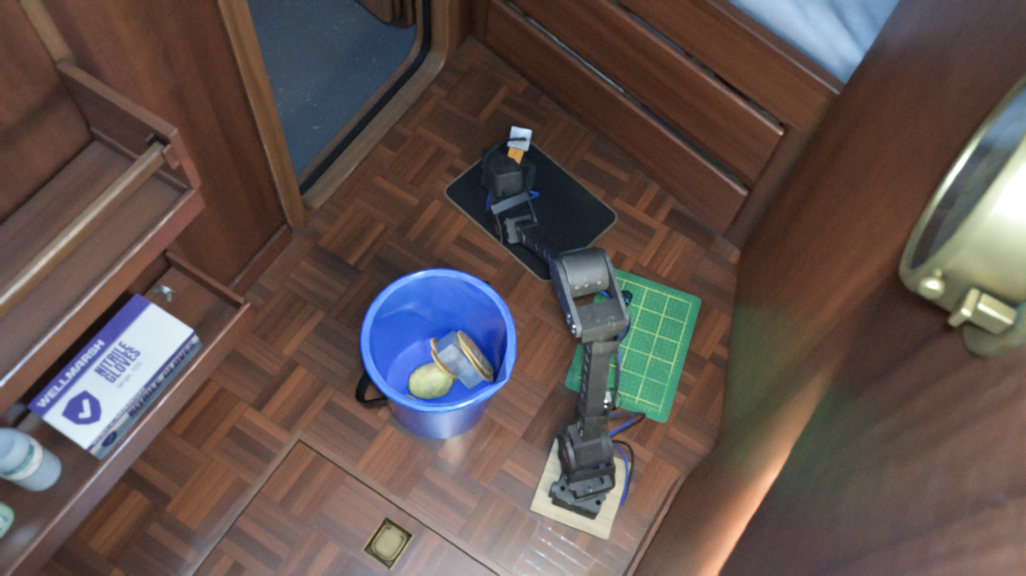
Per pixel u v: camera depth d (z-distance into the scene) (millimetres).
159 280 1547
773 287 1490
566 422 1779
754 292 1615
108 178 1197
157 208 1182
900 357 684
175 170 1141
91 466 1397
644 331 1879
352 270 1894
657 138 1902
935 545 423
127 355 1415
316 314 1842
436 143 2058
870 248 1080
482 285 1606
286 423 1734
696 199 1945
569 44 1943
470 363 1722
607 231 1986
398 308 1655
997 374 473
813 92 1533
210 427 1720
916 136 1017
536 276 1919
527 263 1931
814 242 1316
